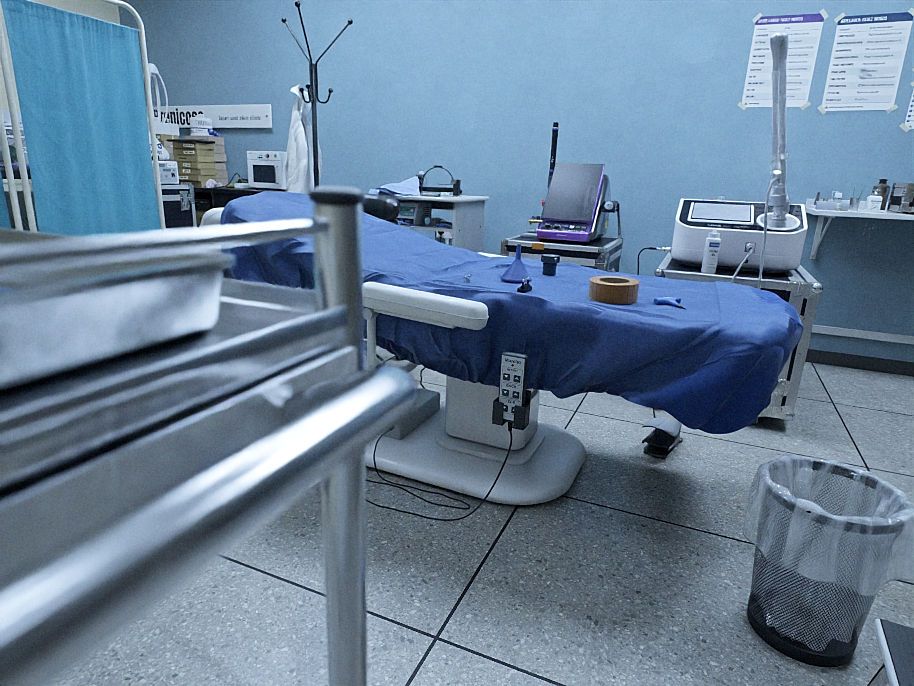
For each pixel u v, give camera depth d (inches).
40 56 89.81
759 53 113.34
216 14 162.67
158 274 8.99
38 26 88.98
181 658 43.69
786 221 90.01
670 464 76.34
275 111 162.57
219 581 51.91
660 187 126.63
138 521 4.35
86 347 8.41
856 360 119.05
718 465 76.53
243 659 43.80
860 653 46.44
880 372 117.74
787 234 85.13
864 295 116.10
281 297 12.60
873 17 105.04
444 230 122.85
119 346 8.91
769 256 86.78
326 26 149.78
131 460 7.12
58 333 7.97
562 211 114.59
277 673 42.69
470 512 63.88
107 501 6.90
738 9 113.01
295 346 9.88
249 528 5.08
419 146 147.41
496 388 68.94
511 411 55.01
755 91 115.14
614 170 129.65
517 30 130.78
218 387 8.38
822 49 109.20
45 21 89.65
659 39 119.77
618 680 43.14
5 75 85.59
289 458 5.61
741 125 117.57
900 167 108.77
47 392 7.62
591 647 46.08
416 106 145.09
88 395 6.57
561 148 133.18
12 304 7.13
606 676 43.45
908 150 107.67
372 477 70.44
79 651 3.71
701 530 62.13
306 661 43.82
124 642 44.96
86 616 3.73
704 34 116.33
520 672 43.53
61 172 95.13
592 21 124.06
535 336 55.64
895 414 96.04
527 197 139.24
